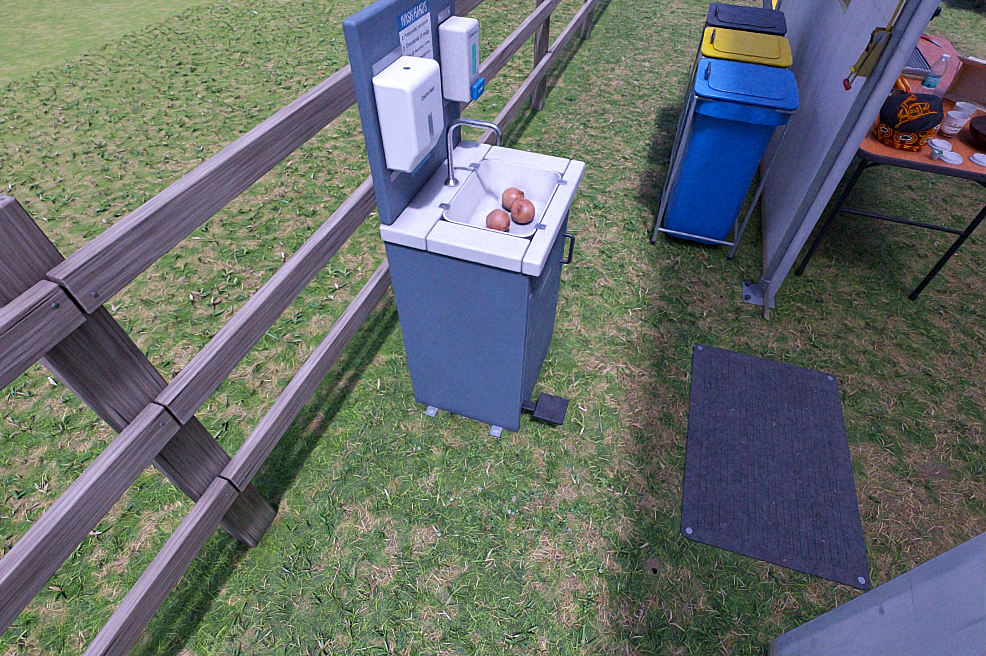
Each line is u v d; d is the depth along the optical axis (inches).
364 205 65.24
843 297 96.49
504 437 74.87
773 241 97.11
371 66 42.57
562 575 61.57
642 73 170.10
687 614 59.08
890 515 67.40
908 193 122.20
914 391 80.85
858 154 77.37
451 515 66.80
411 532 65.20
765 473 71.28
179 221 39.32
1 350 29.56
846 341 88.77
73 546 37.26
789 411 78.43
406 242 53.79
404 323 64.99
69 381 36.54
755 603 59.93
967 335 90.19
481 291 55.97
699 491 69.31
